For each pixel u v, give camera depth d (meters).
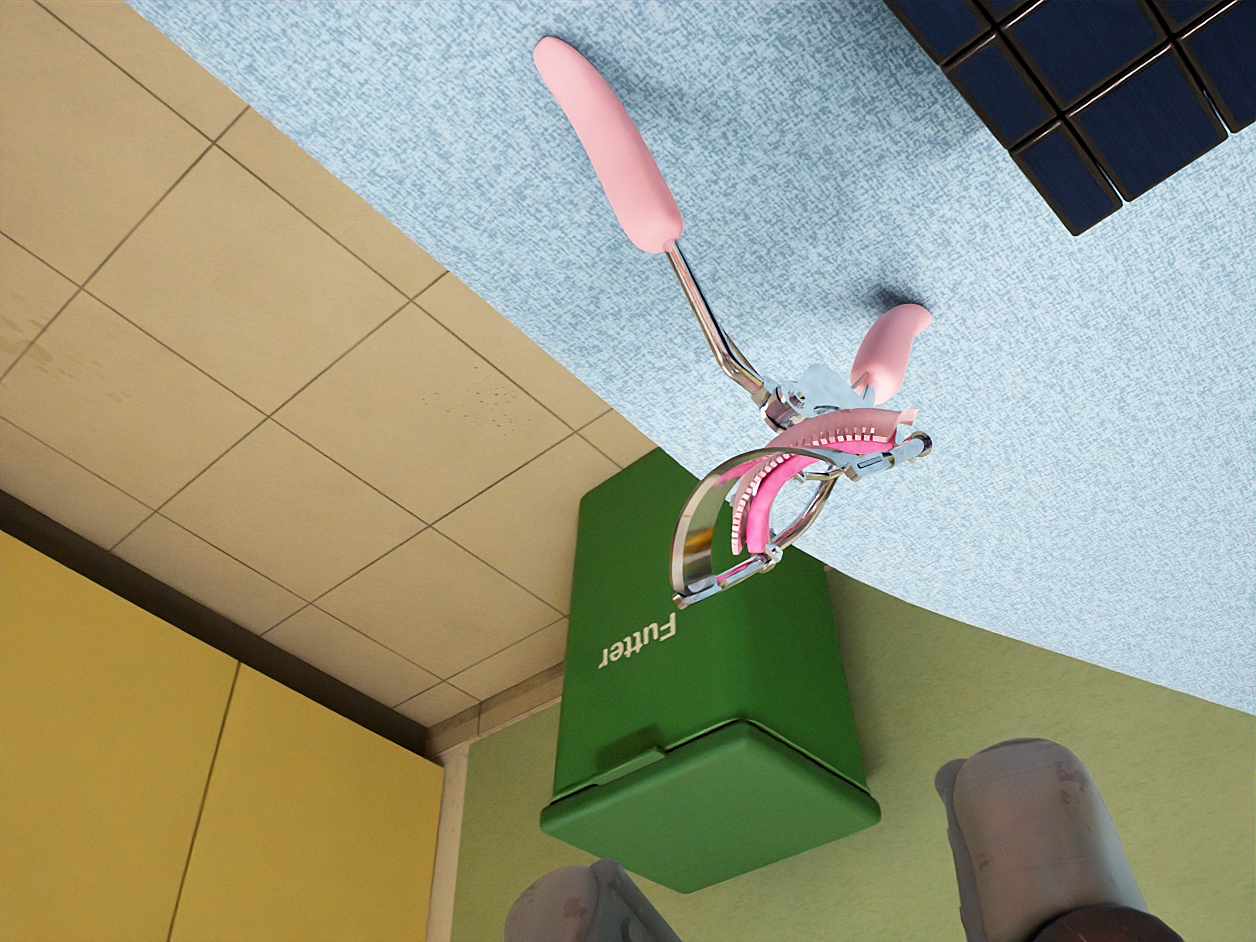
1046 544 0.320
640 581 1.384
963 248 0.245
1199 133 0.161
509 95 0.219
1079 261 0.247
